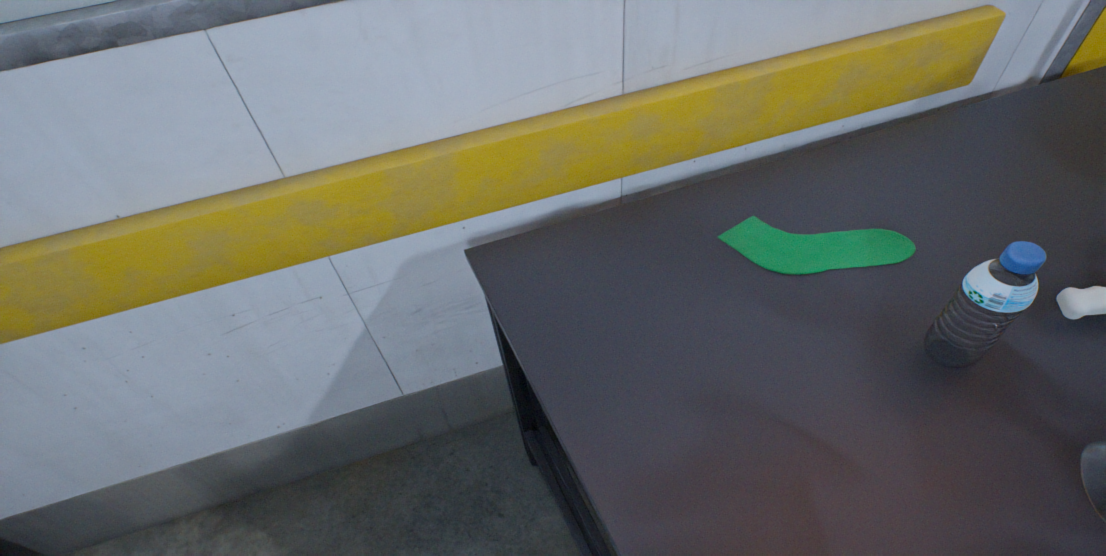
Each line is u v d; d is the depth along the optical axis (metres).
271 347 1.213
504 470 1.606
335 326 1.225
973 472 0.753
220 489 1.530
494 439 1.658
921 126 1.129
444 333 1.352
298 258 1.013
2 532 1.380
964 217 0.995
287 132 0.889
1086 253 0.941
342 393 1.398
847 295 0.916
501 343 1.139
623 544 0.722
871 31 1.093
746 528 0.726
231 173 0.909
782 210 1.023
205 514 1.574
